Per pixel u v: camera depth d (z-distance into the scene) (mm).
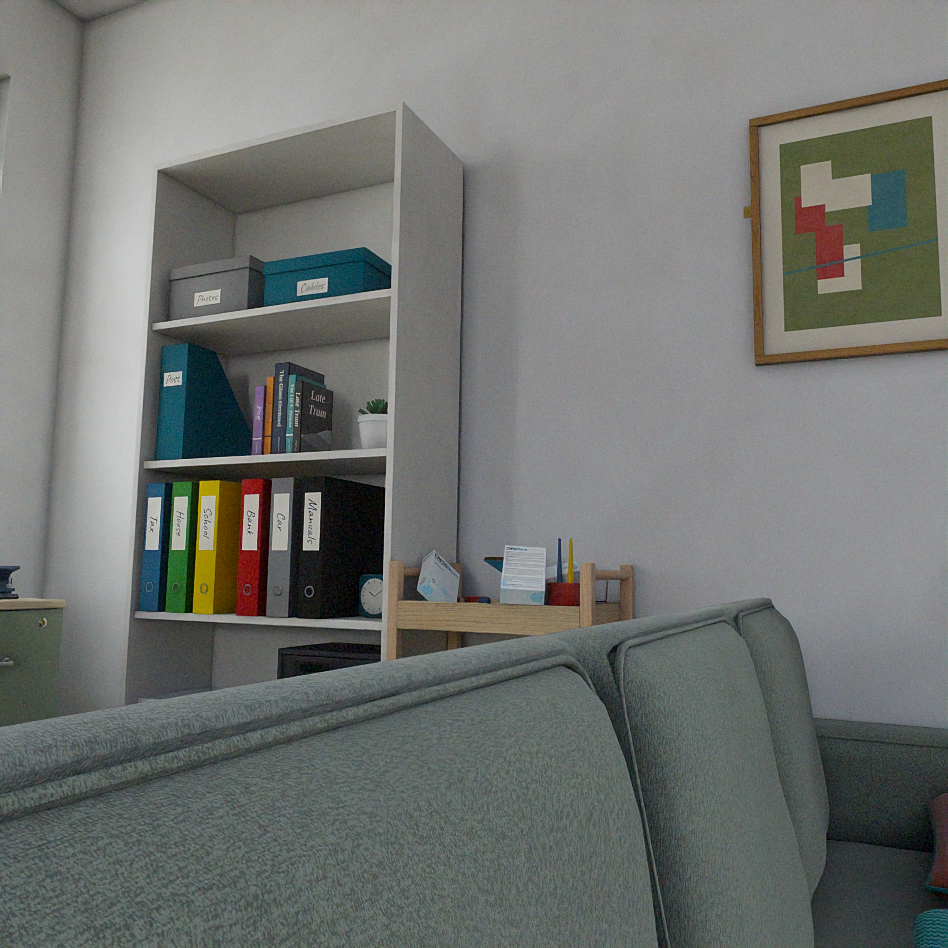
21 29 2704
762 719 877
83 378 2732
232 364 2428
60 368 2784
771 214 1850
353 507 1995
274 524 1936
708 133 1941
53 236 2786
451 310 2092
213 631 2344
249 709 242
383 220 2260
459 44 2259
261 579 1947
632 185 2006
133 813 189
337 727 279
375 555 2079
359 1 2421
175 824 191
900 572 1675
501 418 2083
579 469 1982
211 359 2207
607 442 1961
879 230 1752
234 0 2634
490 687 391
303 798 228
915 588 1661
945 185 1709
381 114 1929
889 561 1685
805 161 1832
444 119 2253
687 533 1860
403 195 1891
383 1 2384
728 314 1875
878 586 1689
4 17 2651
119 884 169
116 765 199
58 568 2683
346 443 2230
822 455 1760
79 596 2630
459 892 261
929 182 1722
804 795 1048
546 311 2064
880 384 1728
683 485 1875
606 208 2027
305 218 2374
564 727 400
